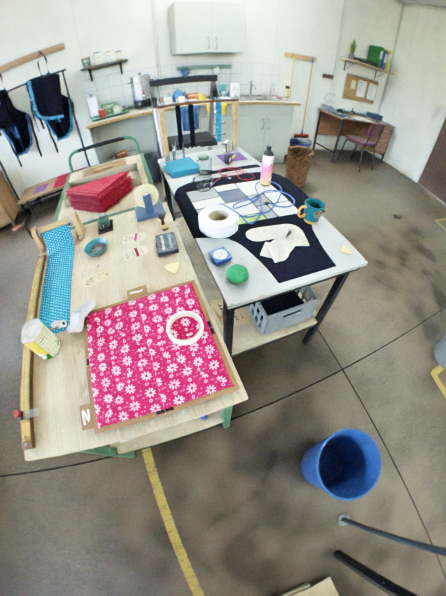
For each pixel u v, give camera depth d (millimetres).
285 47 2137
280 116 2512
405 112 2751
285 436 1166
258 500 976
